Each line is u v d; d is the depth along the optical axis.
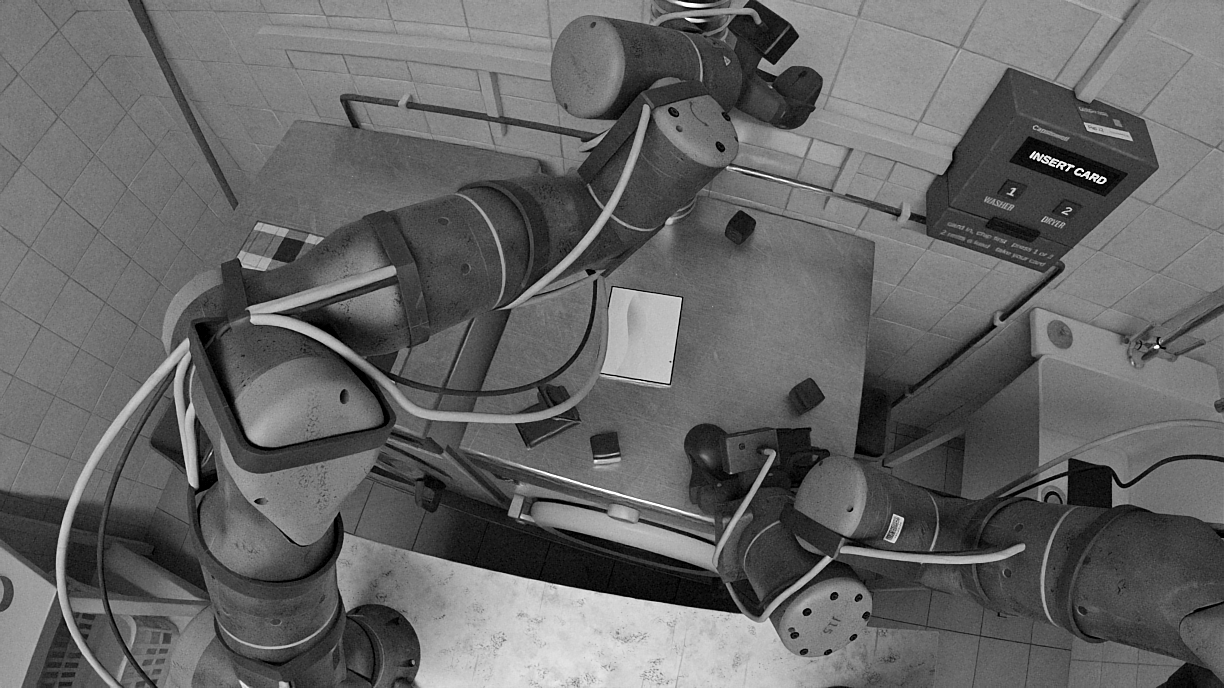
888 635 0.857
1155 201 0.780
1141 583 0.308
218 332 0.325
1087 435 1.269
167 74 1.160
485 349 1.112
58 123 1.139
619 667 0.852
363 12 0.956
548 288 1.013
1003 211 0.810
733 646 0.862
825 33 0.766
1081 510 0.394
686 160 0.495
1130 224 0.842
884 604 1.645
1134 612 0.309
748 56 0.629
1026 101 0.662
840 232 1.059
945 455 1.839
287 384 0.299
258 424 0.285
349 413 0.323
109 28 1.124
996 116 0.714
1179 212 0.773
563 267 0.478
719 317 0.987
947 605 1.631
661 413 0.919
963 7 0.651
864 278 1.017
